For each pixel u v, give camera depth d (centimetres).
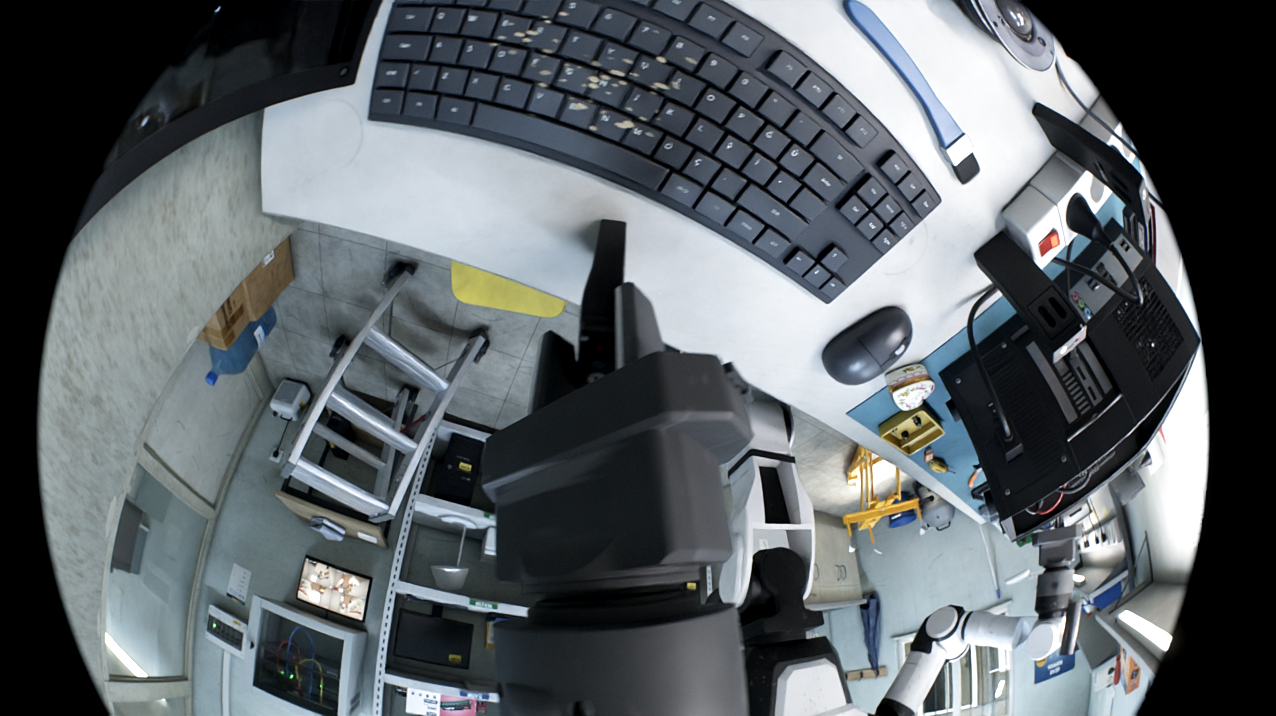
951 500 65.5
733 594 58.7
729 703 8.1
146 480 55.1
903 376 30.3
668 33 9.8
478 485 218.8
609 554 9.9
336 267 103.3
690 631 8.5
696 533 9.7
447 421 181.6
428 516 172.2
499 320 132.9
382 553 168.0
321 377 157.7
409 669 142.3
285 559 132.8
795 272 22.3
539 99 13.3
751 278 25.0
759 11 8.7
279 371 150.8
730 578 61.2
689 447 11.3
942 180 14.4
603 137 15.9
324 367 151.1
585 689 7.4
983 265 17.4
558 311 75.0
